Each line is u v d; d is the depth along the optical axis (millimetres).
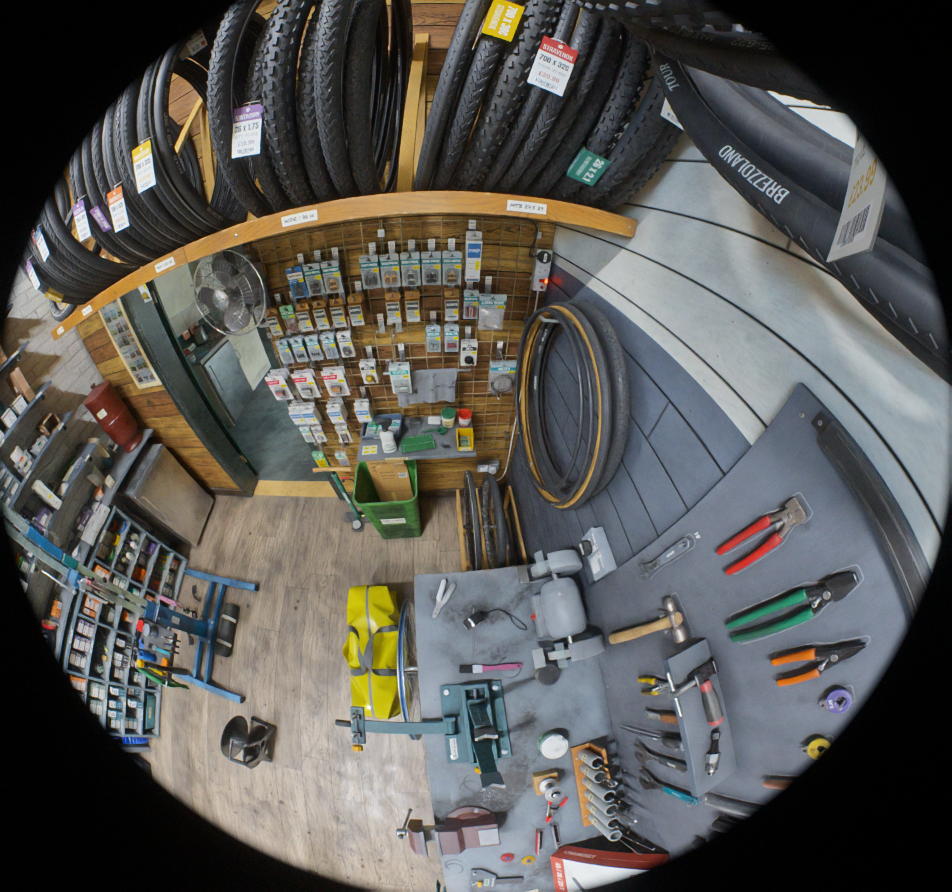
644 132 254
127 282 345
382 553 1791
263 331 1050
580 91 225
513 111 263
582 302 729
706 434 402
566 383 1015
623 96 221
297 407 1258
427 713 552
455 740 486
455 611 812
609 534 729
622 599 599
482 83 217
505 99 241
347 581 1610
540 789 334
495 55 177
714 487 363
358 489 1549
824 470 169
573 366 947
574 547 958
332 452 1691
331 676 1129
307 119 233
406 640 1313
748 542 278
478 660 692
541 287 1082
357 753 791
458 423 1486
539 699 592
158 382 1056
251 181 308
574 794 325
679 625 367
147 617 630
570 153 346
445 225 901
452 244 923
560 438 1096
